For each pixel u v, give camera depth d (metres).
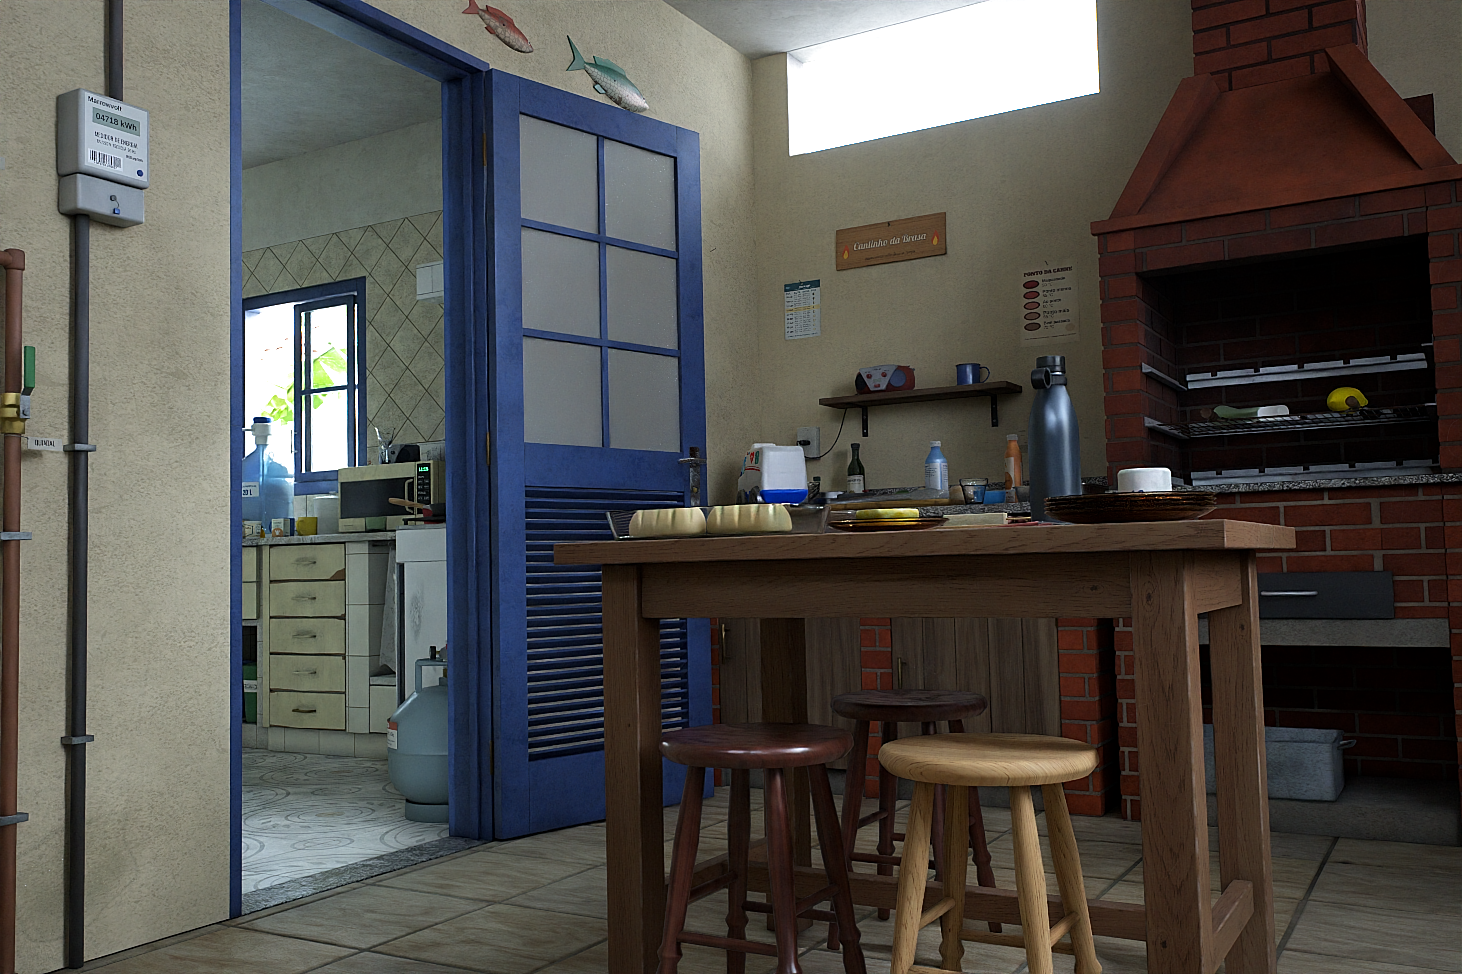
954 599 1.808
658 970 1.893
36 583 2.384
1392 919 2.509
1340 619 3.241
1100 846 3.193
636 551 2.011
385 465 5.200
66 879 2.405
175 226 2.678
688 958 2.351
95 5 2.548
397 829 3.603
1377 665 3.657
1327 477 3.736
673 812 3.757
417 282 4.145
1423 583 3.151
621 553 2.026
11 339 2.311
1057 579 1.735
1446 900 2.639
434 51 3.408
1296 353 3.798
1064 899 1.780
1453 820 3.114
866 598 1.877
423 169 5.767
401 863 3.178
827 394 4.689
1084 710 3.574
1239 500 3.374
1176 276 3.979
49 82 2.457
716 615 2.007
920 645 3.830
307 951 2.457
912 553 1.775
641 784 2.054
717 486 4.529
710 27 4.603
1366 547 3.216
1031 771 1.625
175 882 2.601
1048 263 4.287
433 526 4.144
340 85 5.320
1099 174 4.214
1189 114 3.507
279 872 3.117
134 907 2.521
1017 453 4.005
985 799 3.738
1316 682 3.733
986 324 4.390
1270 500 3.333
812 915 1.993
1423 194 3.182
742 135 4.818
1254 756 2.078
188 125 2.719
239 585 2.767
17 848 2.329
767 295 4.834
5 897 2.252
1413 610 3.158
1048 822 1.785
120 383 2.551
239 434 2.787
